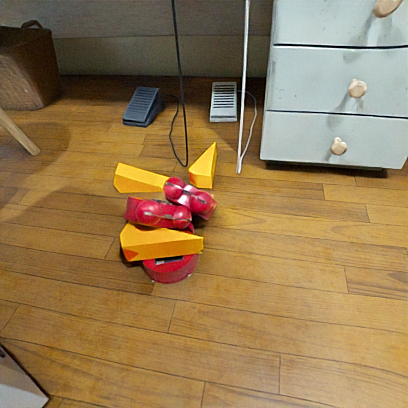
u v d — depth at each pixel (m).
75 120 1.024
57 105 1.124
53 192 0.748
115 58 1.264
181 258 0.533
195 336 0.469
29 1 1.180
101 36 1.222
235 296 0.514
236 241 0.601
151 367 0.438
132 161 0.828
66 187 0.759
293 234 0.607
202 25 1.121
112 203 0.706
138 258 0.525
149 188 0.720
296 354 0.439
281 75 0.570
